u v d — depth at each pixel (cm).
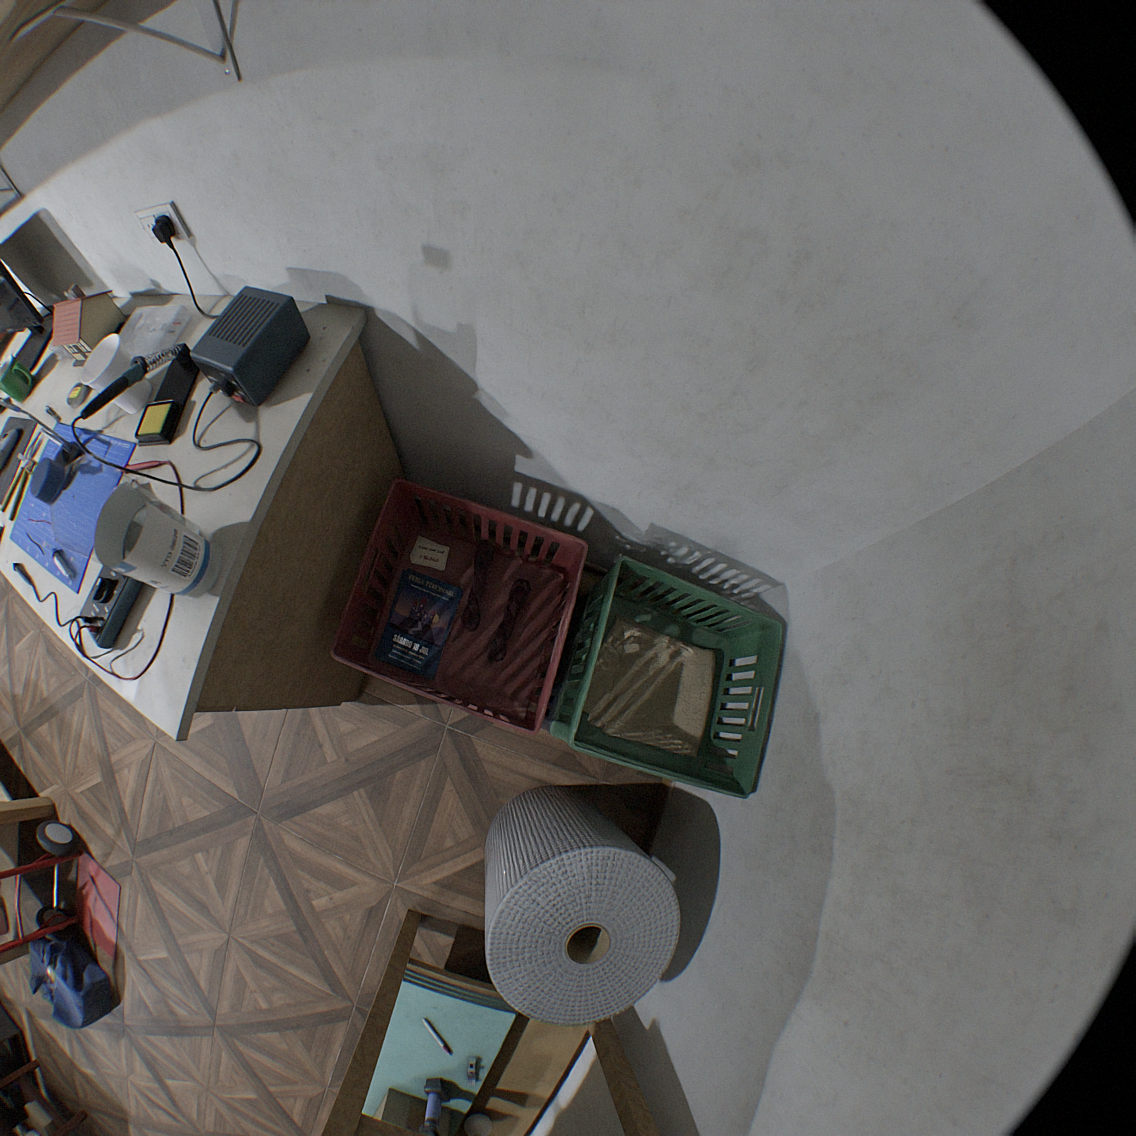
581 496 85.4
